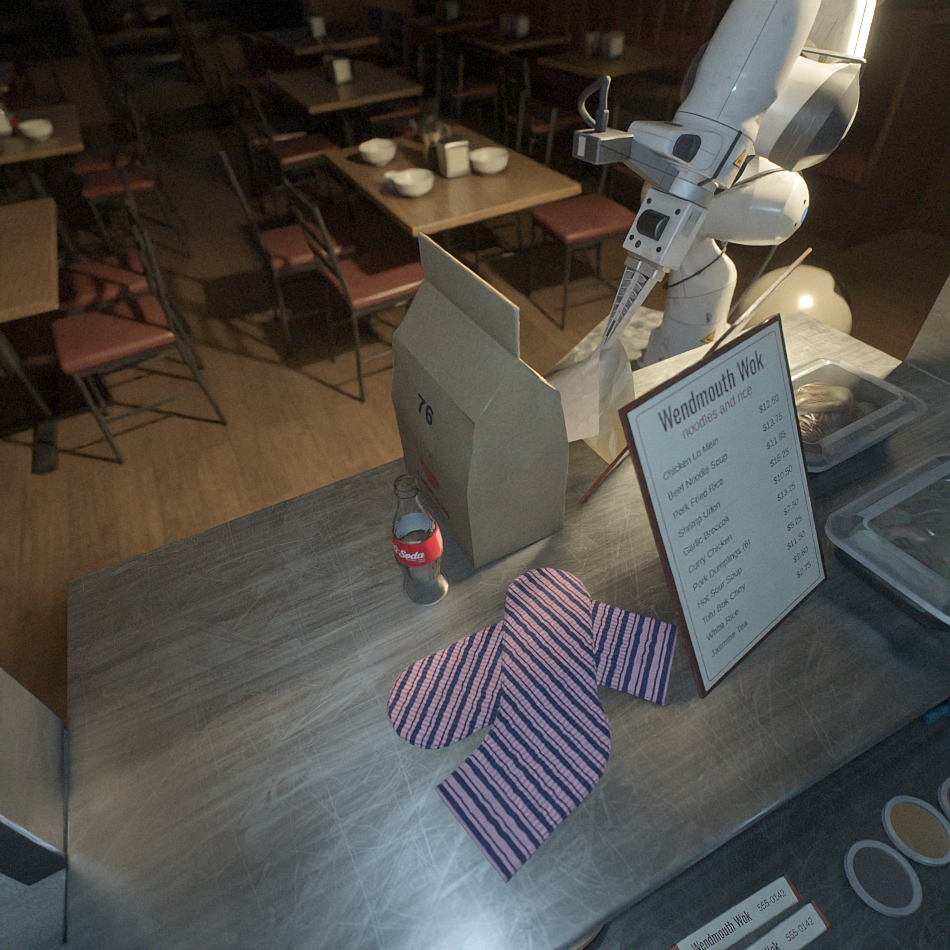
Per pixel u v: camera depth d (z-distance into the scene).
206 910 0.488
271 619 0.681
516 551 0.727
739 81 0.608
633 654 0.616
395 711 0.589
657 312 1.405
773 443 0.588
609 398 0.795
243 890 0.496
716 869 0.669
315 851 0.512
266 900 0.490
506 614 0.656
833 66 0.674
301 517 0.792
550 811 0.518
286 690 0.618
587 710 0.578
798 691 0.582
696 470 0.535
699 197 0.663
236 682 0.628
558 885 0.483
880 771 0.729
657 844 0.499
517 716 0.576
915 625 0.625
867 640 0.616
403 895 0.485
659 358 1.176
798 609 0.646
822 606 0.647
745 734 0.557
